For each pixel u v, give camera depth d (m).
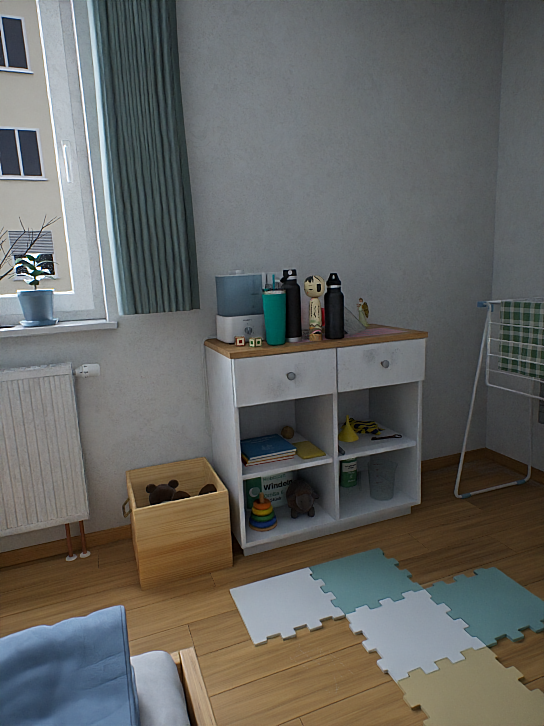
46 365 1.746
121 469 1.939
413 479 2.035
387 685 1.236
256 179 1.949
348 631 1.423
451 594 1.547
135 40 1.603
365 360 1.802
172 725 0.627
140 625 1.487
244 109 1.889
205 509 1.685
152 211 1.691
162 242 1.723
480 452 2.608
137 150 1.644
